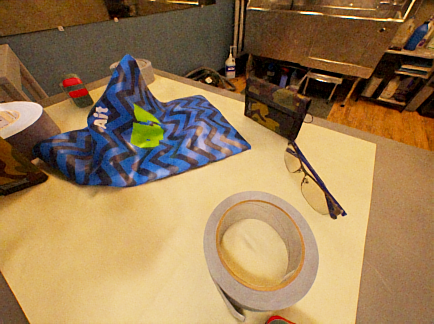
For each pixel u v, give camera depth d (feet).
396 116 6.609
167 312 0.544
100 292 0.577
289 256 0.636
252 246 0.678
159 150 0.997
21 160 0.775
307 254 0.523
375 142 1.113
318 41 6.215
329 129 1.205
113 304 0.556
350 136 1.146
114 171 0.844
